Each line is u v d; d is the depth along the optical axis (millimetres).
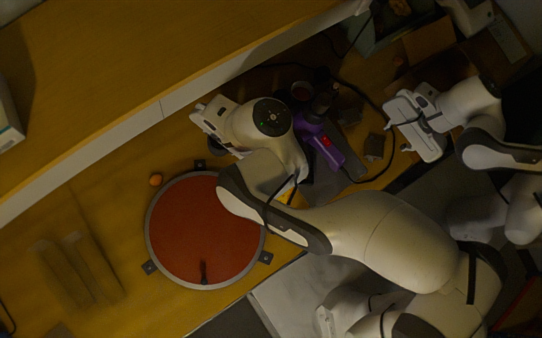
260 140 647
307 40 1140
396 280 489
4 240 833
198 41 610
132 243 905
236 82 1062
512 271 2086
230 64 664
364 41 1110
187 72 593
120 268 884
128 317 857
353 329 771
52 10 575
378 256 496
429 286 459
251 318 1756
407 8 1199
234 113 725
